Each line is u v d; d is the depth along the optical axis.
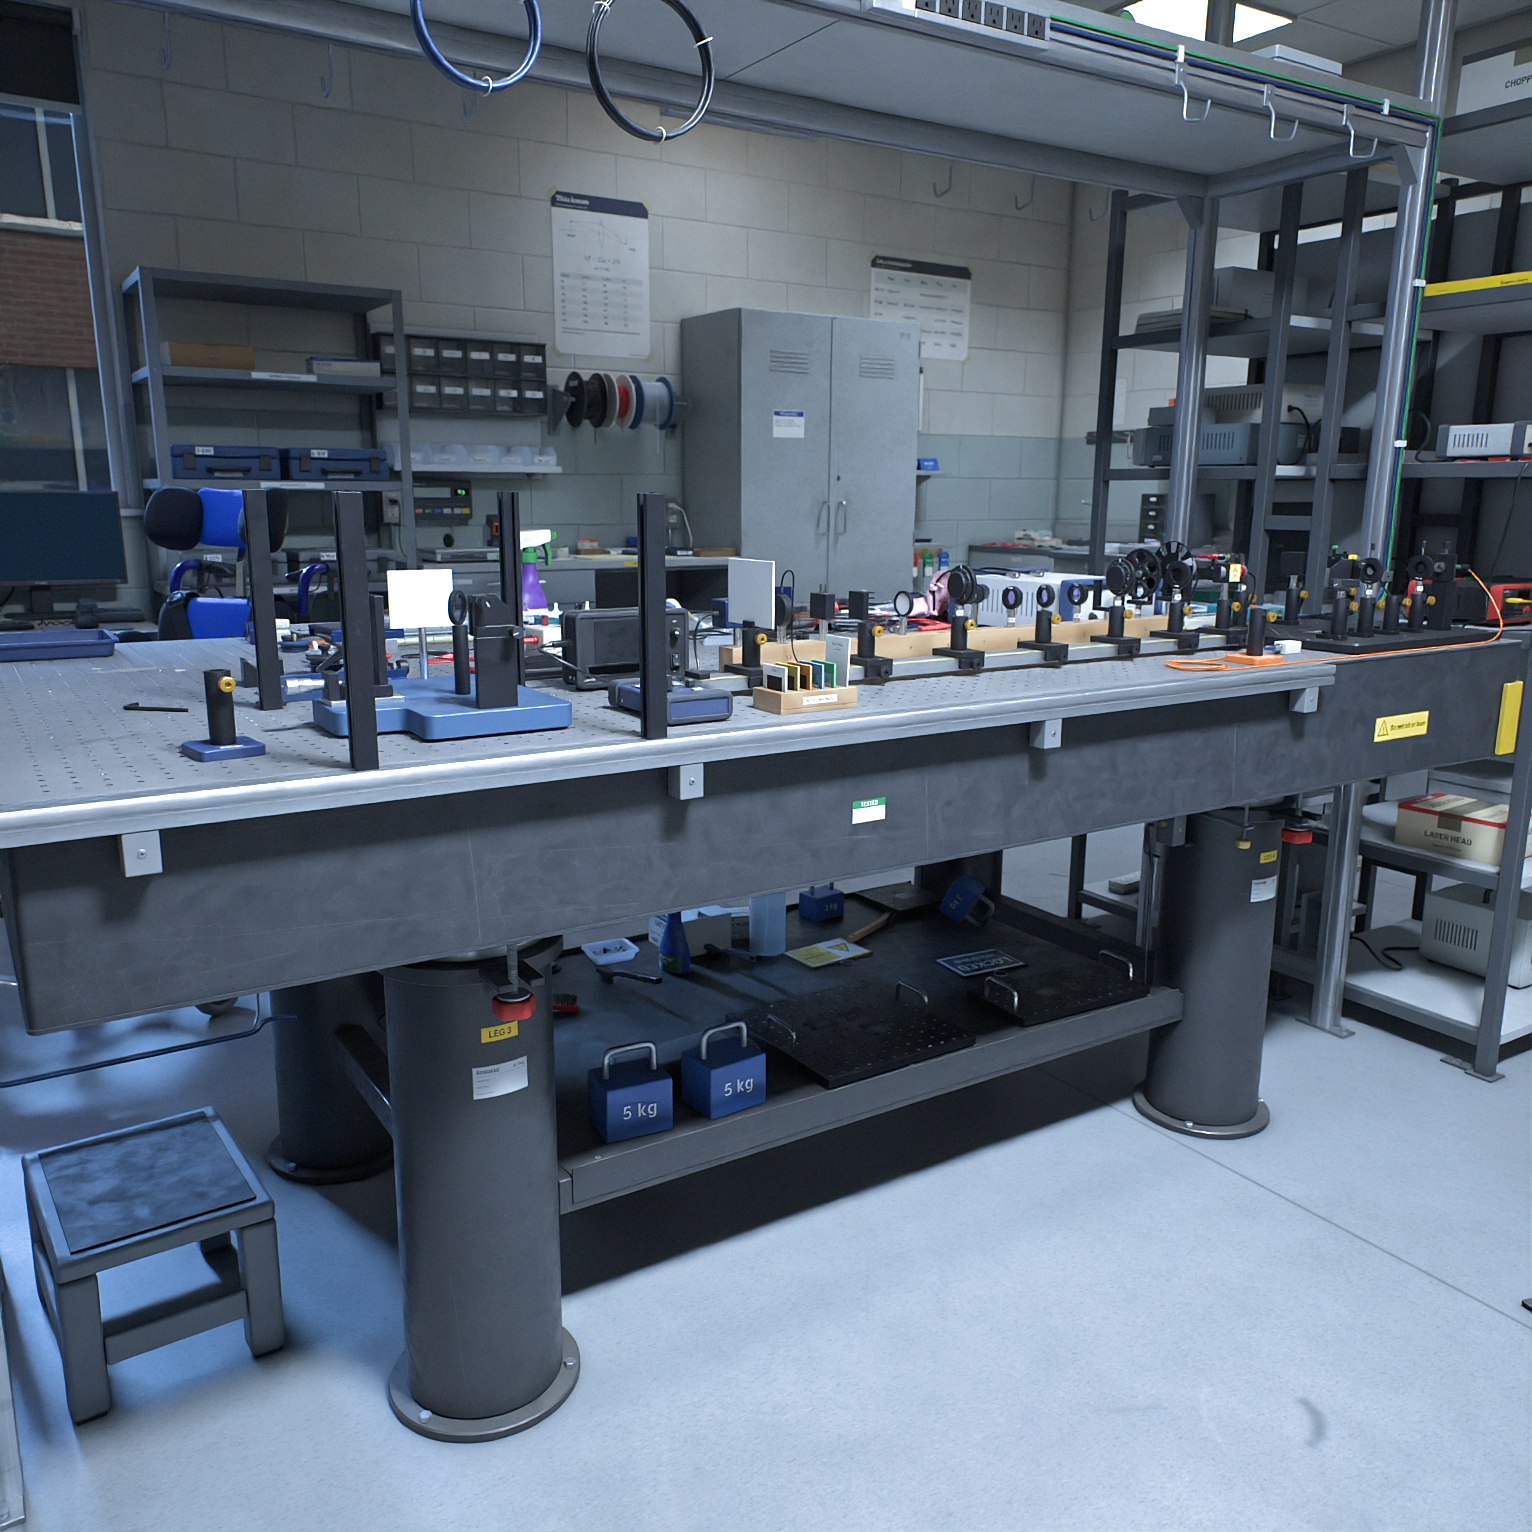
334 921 1.263
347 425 4.719
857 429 5.349
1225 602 2.182
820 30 1.962
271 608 1.534
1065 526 6.610
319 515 4.724
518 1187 1.590
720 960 2.502
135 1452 1.600
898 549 5.580
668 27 1.952
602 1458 1.588
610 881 1.421
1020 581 2.411
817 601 1.893
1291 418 3.165
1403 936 3.194
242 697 1.648
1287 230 2.789
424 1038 1.525
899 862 1.644
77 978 1.148
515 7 1.878
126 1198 1.734
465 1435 1.609
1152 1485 1.553
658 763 1.388
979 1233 2.067
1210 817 2.206
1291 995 3.039
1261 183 2.749
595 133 5.016
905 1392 1.705
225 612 3.128
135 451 4.369
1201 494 5.733
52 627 3.860
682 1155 1.808
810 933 2.657
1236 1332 1.833
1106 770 1.822
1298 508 3.282
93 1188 1.759
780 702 1.539
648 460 5.390
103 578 4.232
